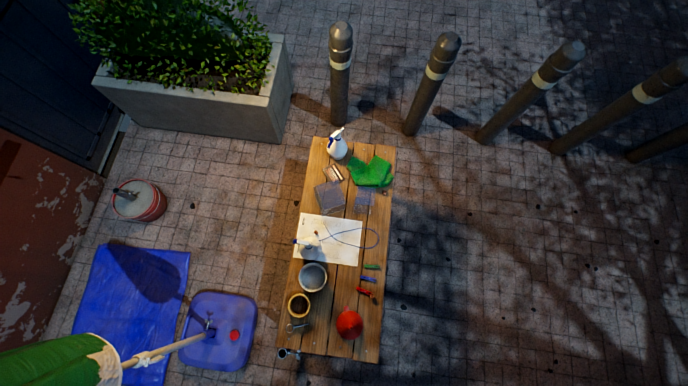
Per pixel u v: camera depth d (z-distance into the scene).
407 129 2.235
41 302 1.819
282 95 2.118
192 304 1.833
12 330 1.673
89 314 1.895
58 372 0.655
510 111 1.898
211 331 1.676
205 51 1.522
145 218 1.989
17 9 1.560
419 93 1.847
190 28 1.569
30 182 1.663
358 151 1.546
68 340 0.752
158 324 1.876
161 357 1.131
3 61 1.530
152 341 1.843
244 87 1.912
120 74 1.786
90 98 2.047
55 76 1.800
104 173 2.235
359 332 1.264
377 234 1.408
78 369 0.697
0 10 1.482
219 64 1.967
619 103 1.730
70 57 1.877
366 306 1.312
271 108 1.889
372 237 1.407
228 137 2.281
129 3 1.541
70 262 1.981
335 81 1.804
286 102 2.266
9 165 1.549
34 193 1.692
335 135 1.325
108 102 2.209
